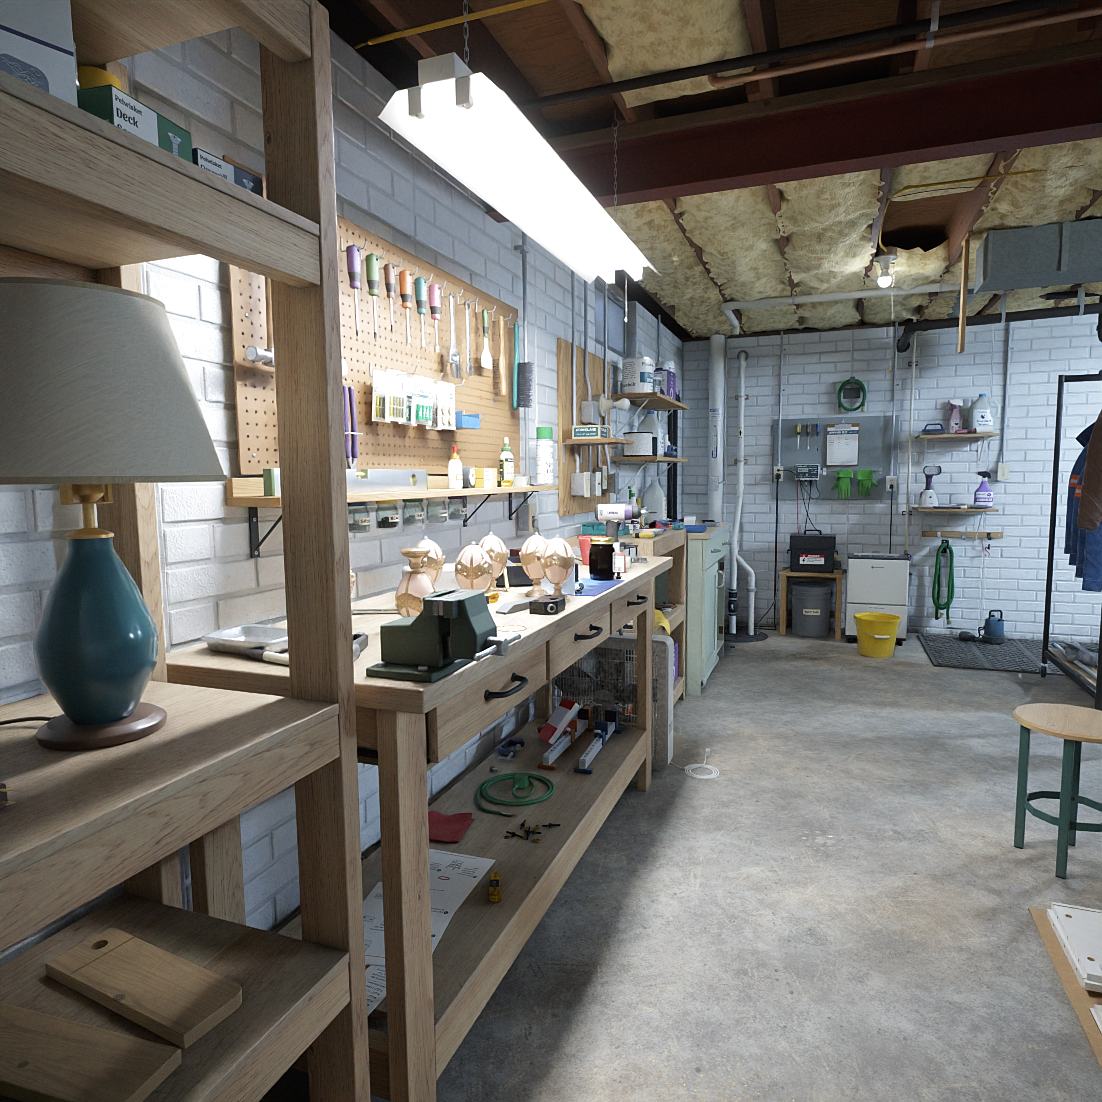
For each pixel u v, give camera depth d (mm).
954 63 2398
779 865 2251
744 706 3793
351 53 1800
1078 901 2048
